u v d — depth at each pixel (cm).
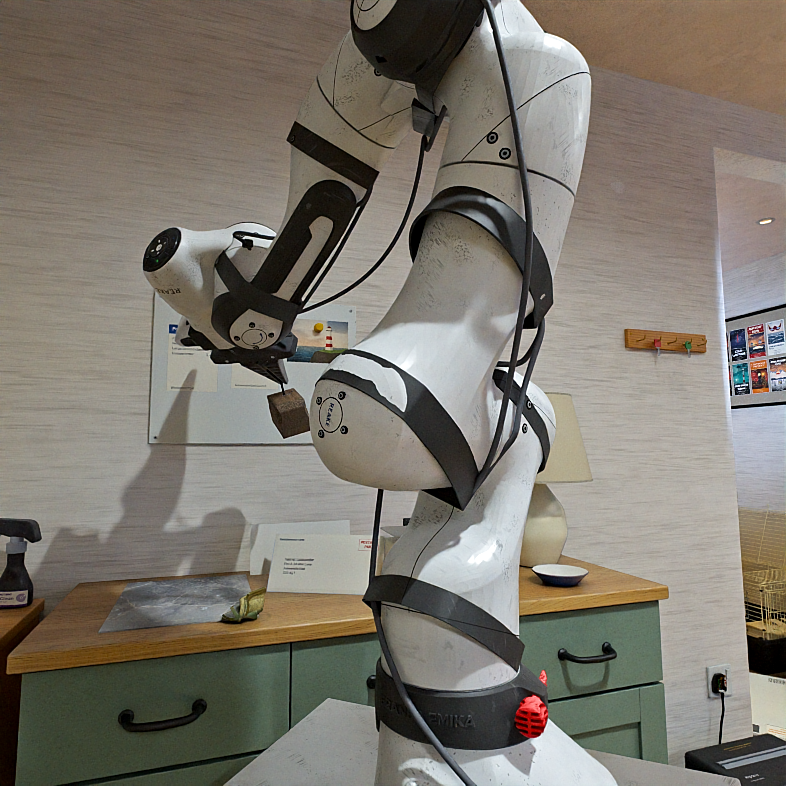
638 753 102.7
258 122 132.9
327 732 60.4
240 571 120.6
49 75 119.0
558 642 98.7
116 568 113.8
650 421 162.0
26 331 112.8
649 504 158.9
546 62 38.2
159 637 78.1
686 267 172.5
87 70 121.6
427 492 44.9
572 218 160.2
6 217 113.7
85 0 122.9
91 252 118.2
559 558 133.4
